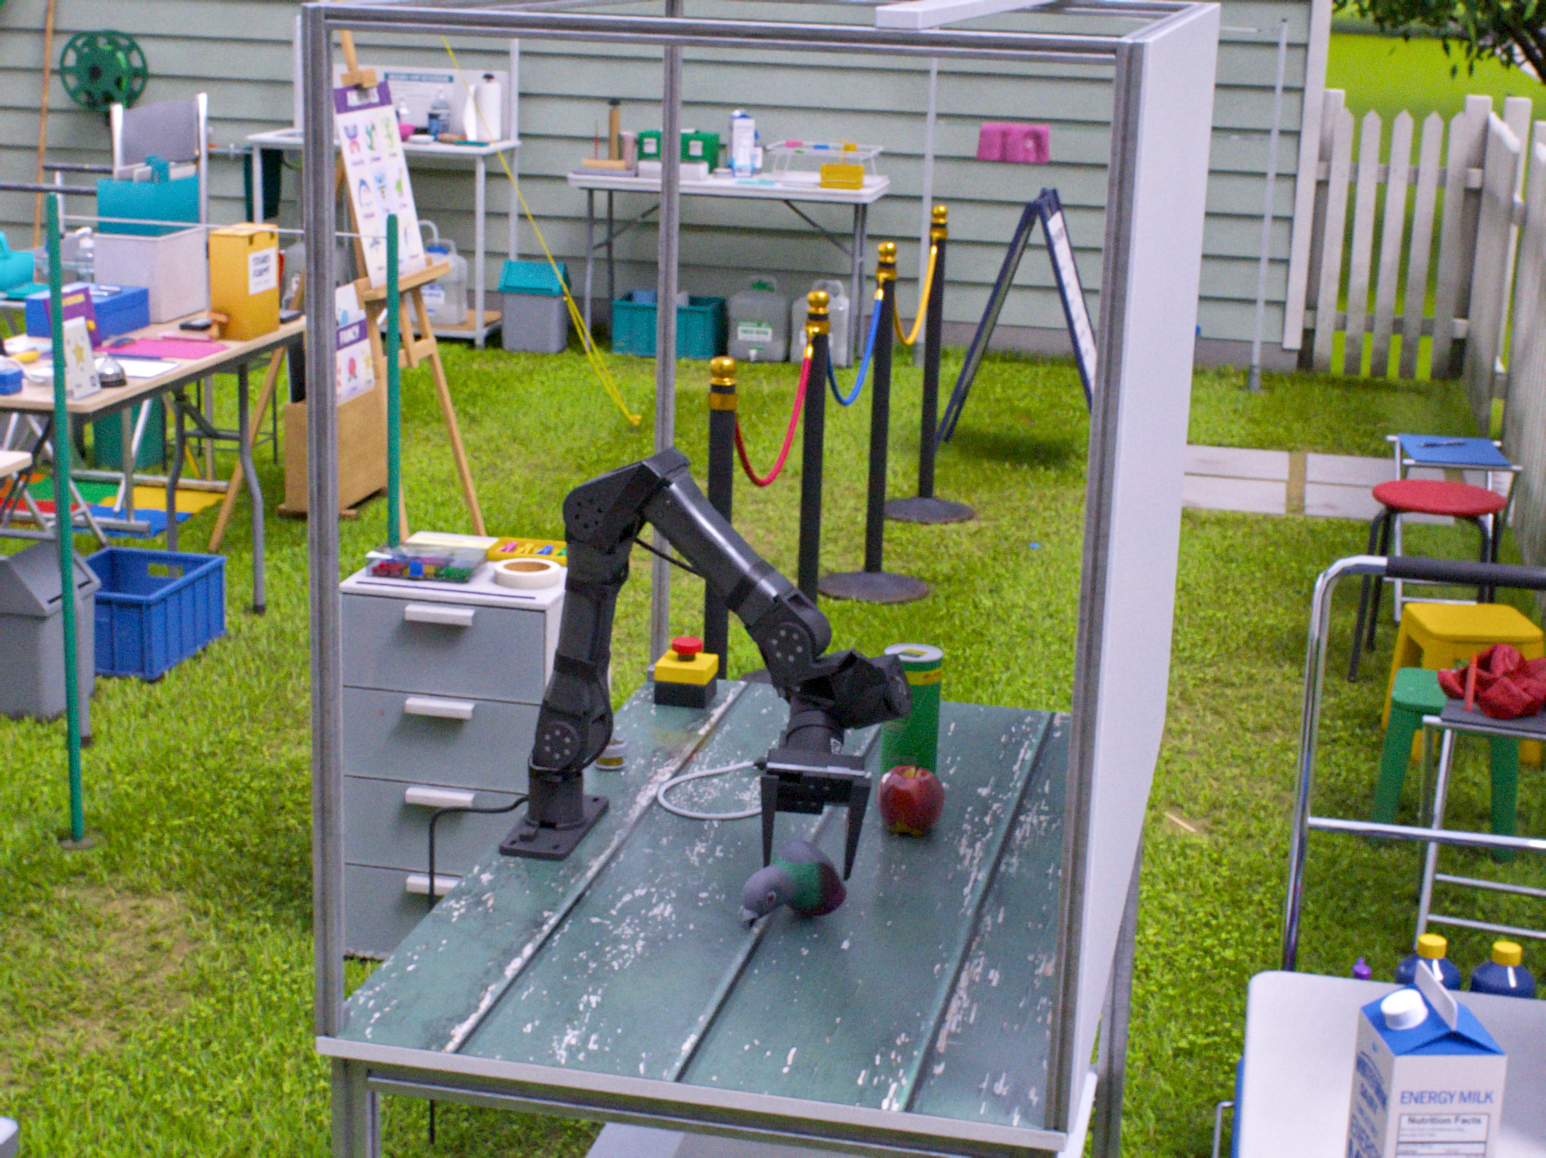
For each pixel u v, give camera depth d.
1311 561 6.986
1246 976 4.189
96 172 7.217
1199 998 4.117
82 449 7.803
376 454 7.387
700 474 7.887
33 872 4.481
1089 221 9.922
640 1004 2.345
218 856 4.572
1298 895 3.474
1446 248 9.659
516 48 10.090
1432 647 5.284
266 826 4.725
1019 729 3.191
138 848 4.629
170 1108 3.620
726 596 2.622
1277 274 9.823
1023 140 9.640
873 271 10.143
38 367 5.261
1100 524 1.990
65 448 4.443
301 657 5.810
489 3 2.433
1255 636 6.257
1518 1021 2.361
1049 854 2.763
